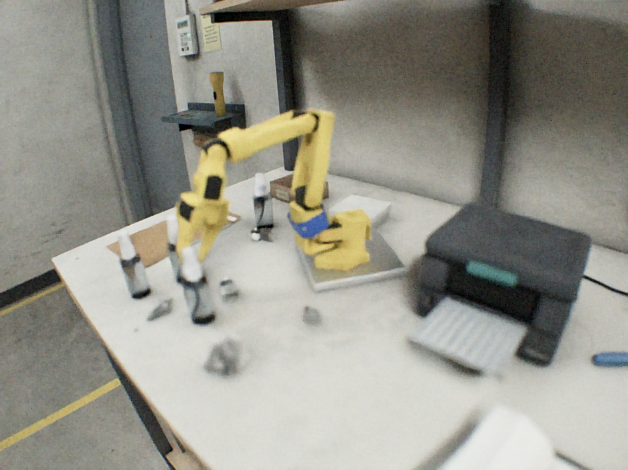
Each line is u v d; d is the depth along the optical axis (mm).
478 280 435
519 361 425
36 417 1332
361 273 614
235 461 342
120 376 876
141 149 2403
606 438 298
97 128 2315
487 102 722
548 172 683
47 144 2093
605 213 621
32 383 1512
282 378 445
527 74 640
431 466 320
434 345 400
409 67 815
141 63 2011
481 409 372
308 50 992
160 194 2421
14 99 1854
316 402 408
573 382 377
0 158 1887
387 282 609
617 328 439
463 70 731
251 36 1119
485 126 746
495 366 360
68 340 1812
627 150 552
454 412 374
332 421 383
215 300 596
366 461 334
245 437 369
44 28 1846
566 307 361
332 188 998
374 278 613
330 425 378
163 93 1939
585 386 367
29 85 1897
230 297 600
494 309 439
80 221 2395
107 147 2405
